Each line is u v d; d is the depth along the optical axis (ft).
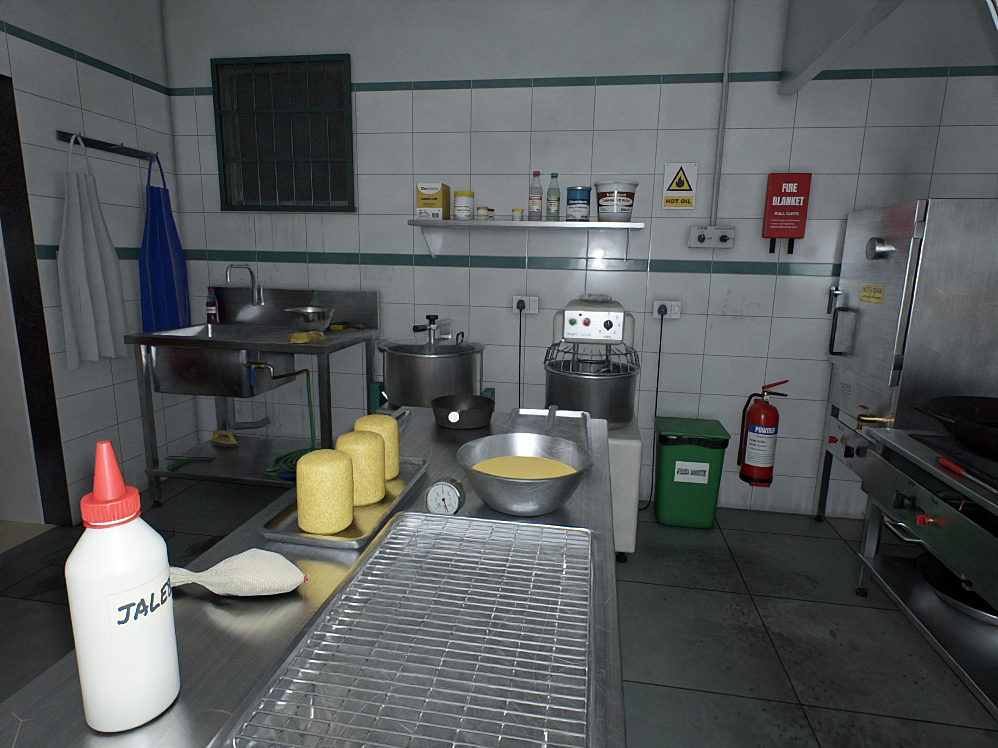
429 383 7.766
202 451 9.790
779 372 8.993
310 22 9.157
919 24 7.826
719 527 8.821
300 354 10.291
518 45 8.714
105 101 8.535
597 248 9.091
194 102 9.725
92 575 1.457
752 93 8.318
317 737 1.542
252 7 9.262
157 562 1.563
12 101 7.235
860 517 9.213
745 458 8.909
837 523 9.052
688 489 8.649
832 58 6.768
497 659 1.859
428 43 8.922
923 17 7.803
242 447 10.038
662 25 8.342
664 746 4.798
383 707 1.650
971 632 5.578
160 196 9.474
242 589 2.121
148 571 1.535
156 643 1.578
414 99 9.118
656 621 6.470
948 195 8.155
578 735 1.431
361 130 9.350
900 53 7.926
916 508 5.803
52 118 7.730
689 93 8.453
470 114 9.021
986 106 7.878
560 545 2.582
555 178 8.993
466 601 1.974
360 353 10.097
